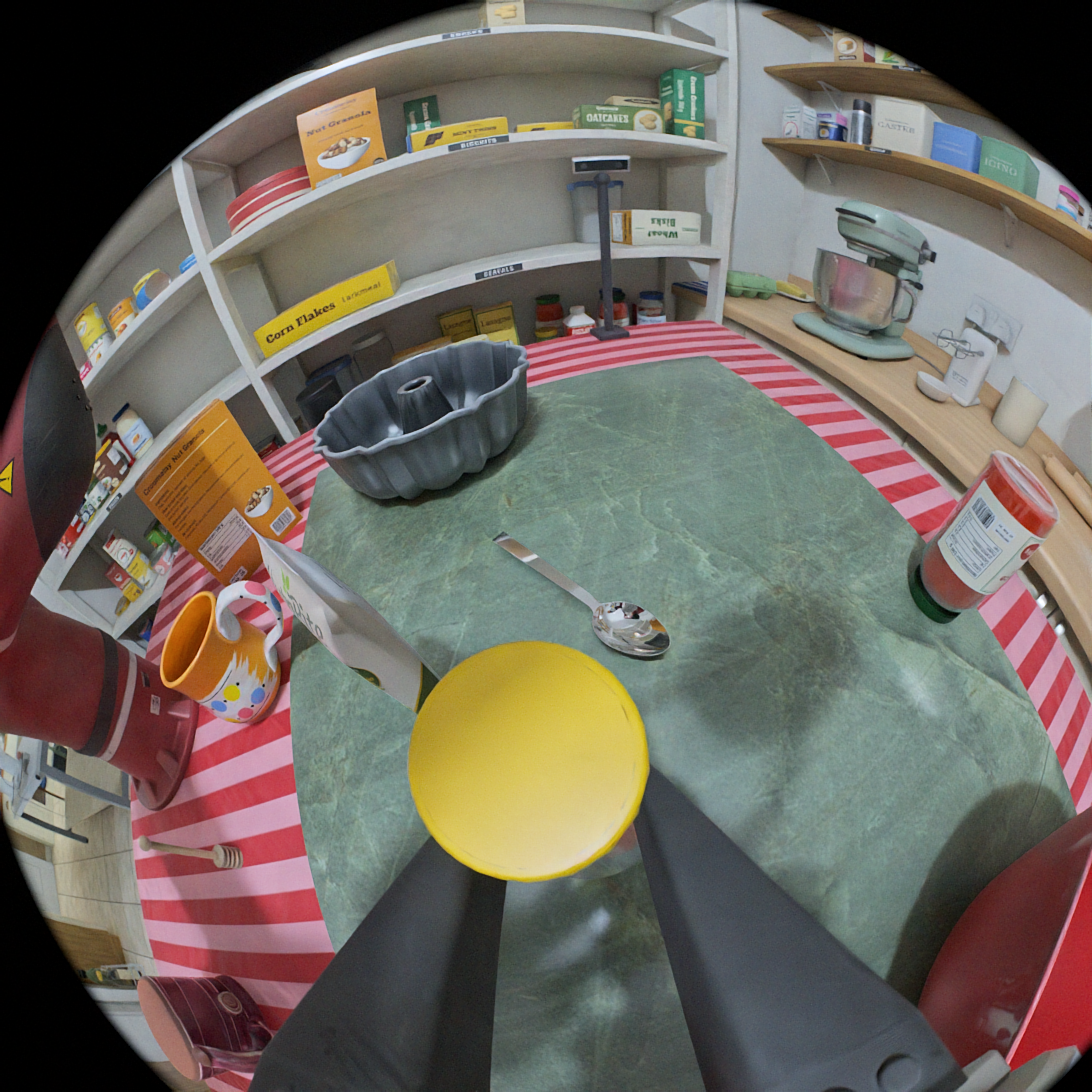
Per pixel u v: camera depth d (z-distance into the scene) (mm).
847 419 452
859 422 451
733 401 460
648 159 485
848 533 335
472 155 300
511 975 172
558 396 475
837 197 516
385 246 495
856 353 563
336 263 466
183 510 229
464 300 711
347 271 499
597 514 351
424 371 421
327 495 405
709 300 713
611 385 486
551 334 758
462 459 342
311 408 574
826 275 482
